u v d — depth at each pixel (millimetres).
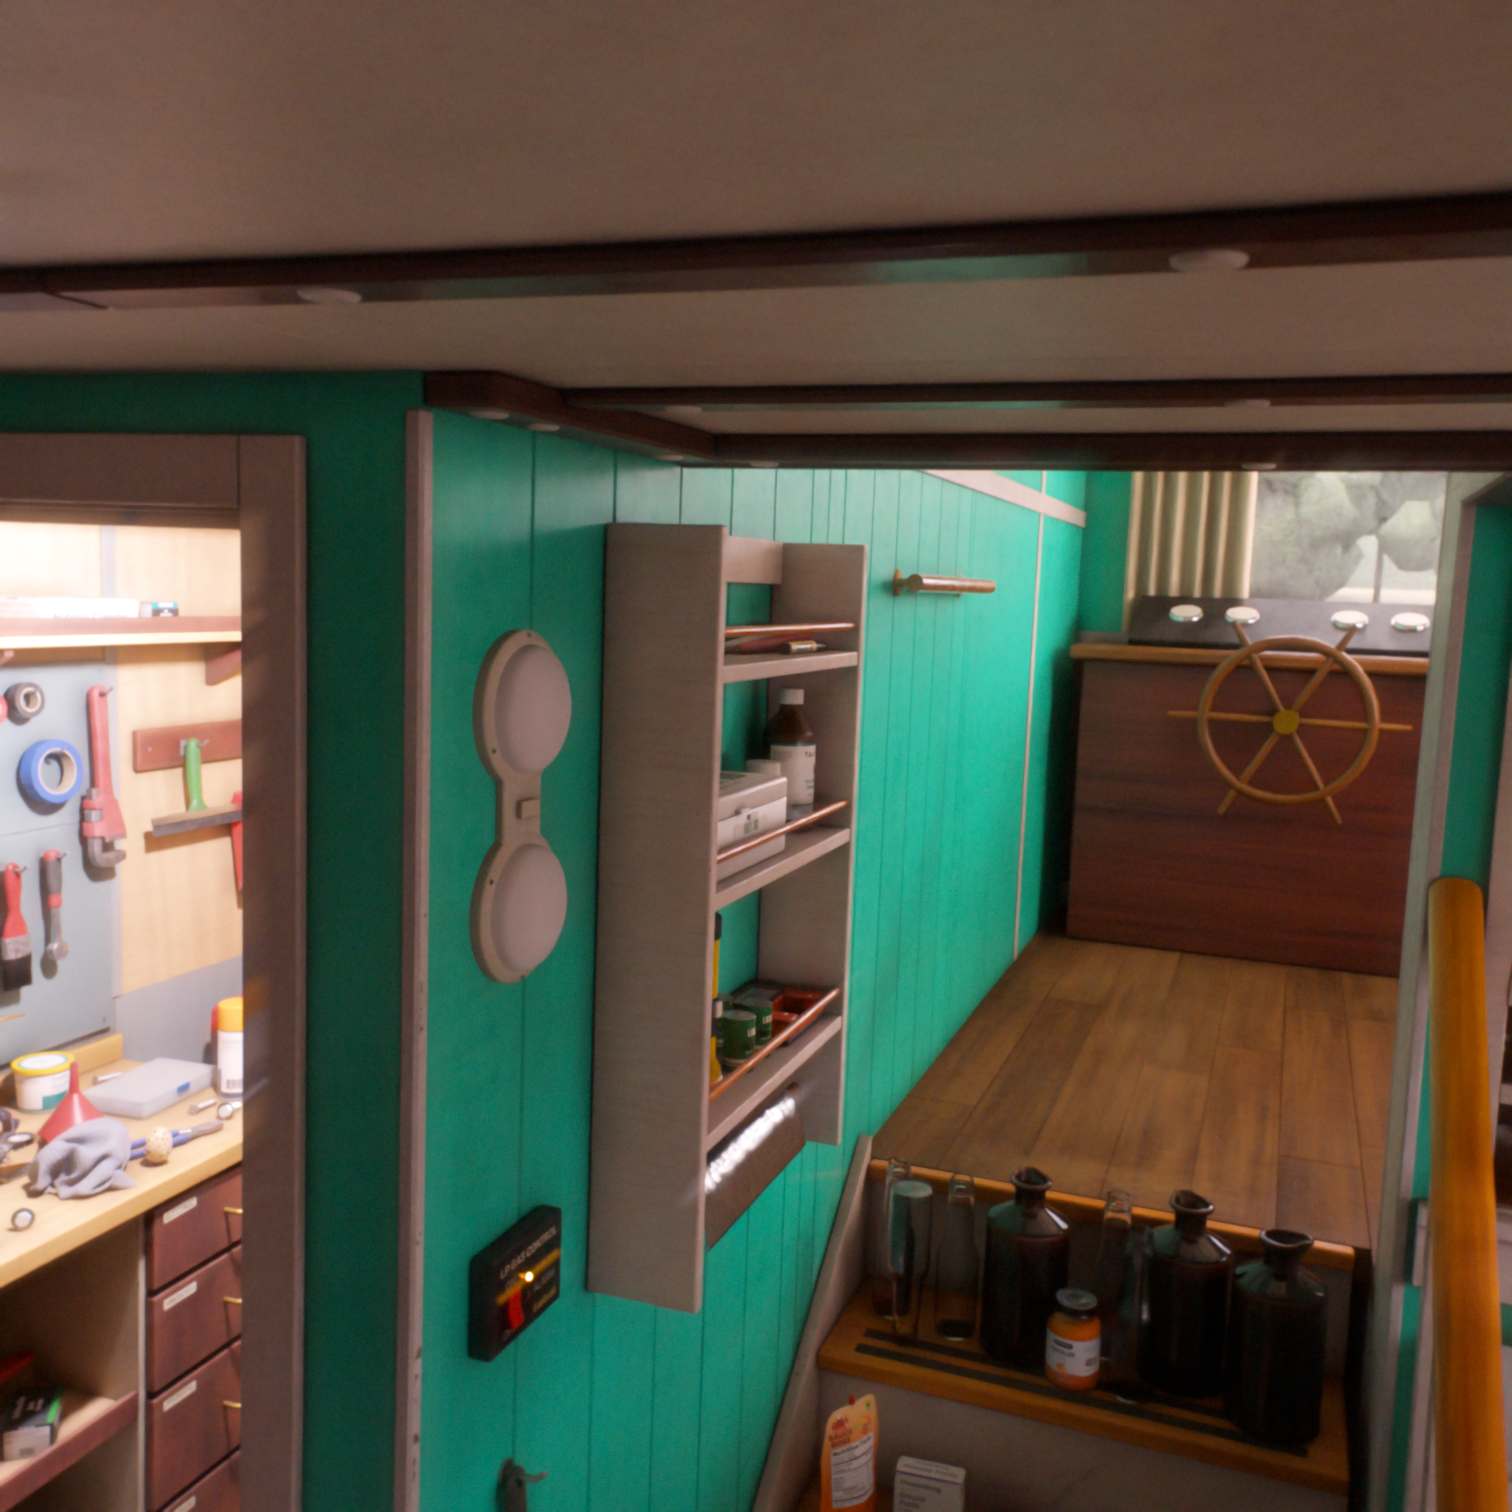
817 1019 1711
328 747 1080
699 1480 1727
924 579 2188
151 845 2890
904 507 2267
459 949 1125
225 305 731
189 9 376
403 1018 1077
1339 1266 2038
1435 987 1565
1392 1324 1725
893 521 2214
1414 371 873
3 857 2547
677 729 1296
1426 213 502
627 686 1309
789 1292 2010
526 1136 1253
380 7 368
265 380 1067
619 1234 1368
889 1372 2041
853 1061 2234
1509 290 646
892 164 484
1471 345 783
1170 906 3707
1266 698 3577
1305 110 419
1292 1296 1885
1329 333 759
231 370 1066
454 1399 1173
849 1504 1926
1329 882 3568
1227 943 3667
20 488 1140
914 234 565
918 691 2444
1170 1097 2629
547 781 1239
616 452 1315
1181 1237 2010
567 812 1277
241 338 913
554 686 1158
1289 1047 2954
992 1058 2807
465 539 1089
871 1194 2297
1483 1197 1399
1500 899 1632
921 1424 2055
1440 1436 1270
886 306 725
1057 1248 2042
